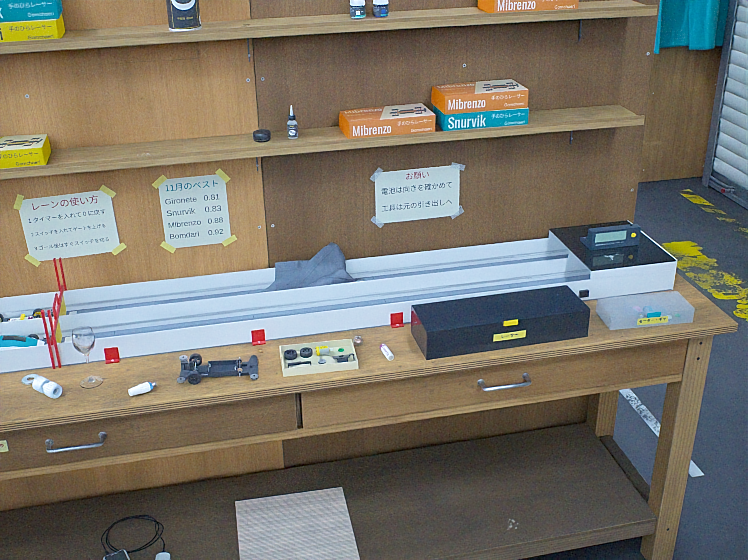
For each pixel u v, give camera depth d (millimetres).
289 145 1895
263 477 2348
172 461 2332
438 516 2205
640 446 2702
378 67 1998
